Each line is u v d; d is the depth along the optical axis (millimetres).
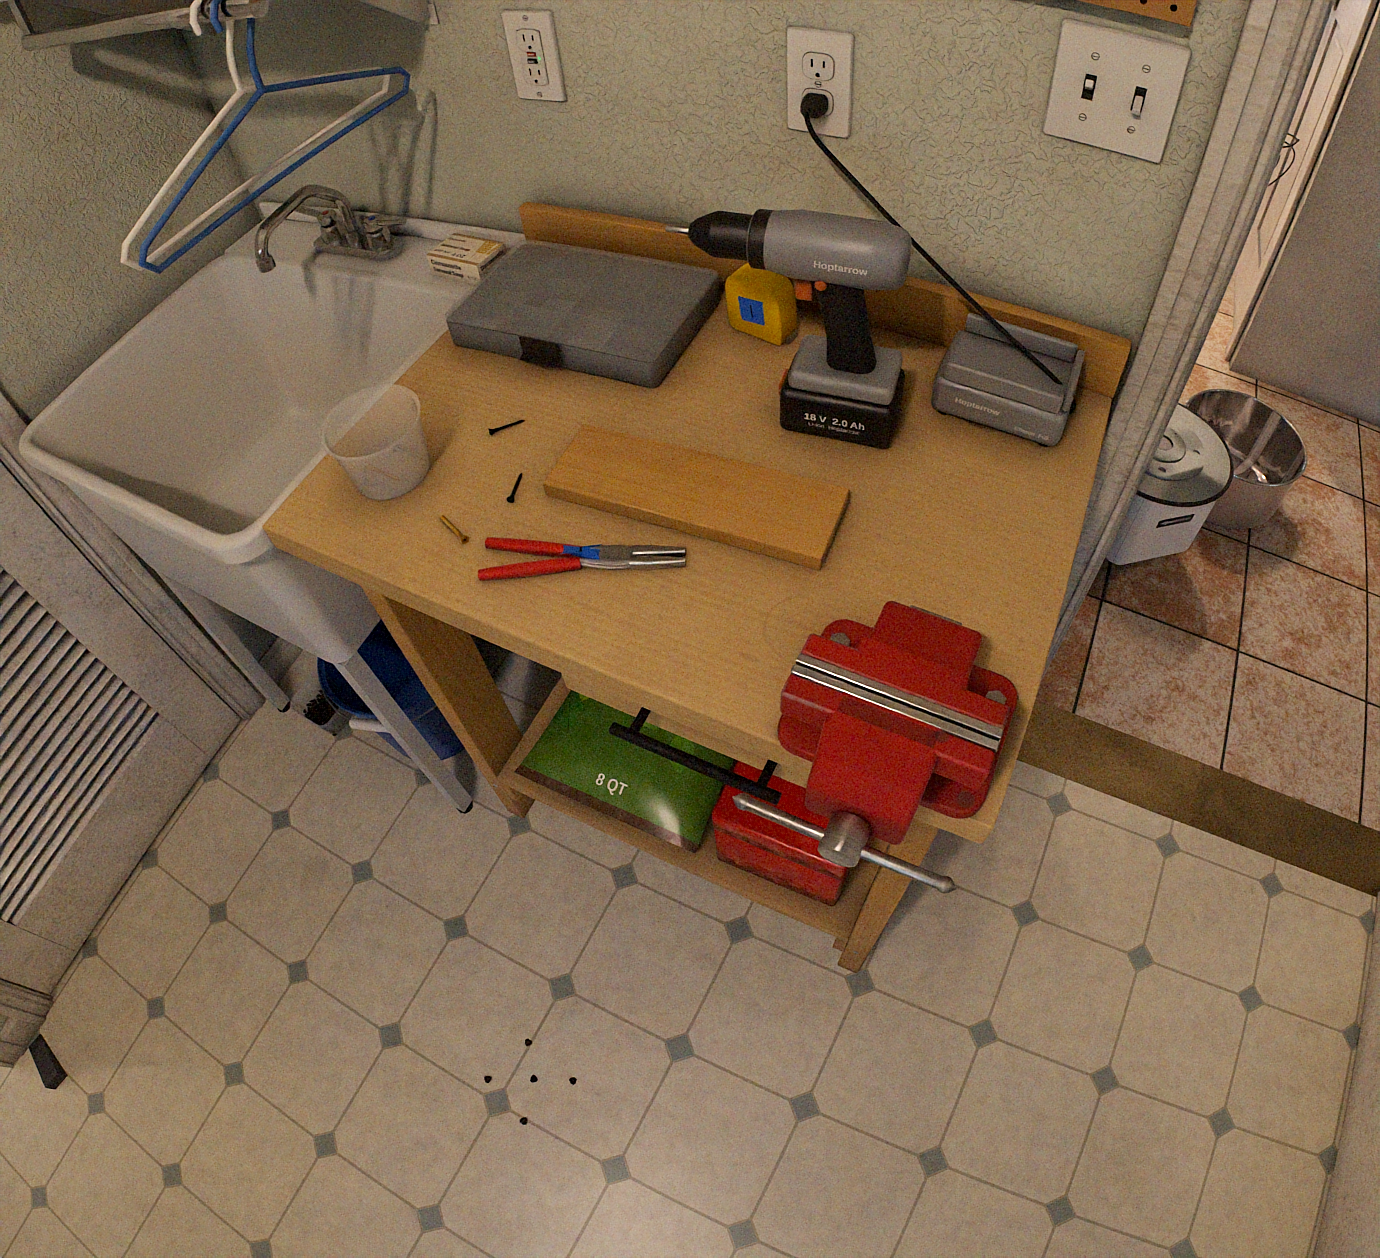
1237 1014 1251
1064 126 675
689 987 1386
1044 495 784
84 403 1105
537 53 855
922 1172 1183
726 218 701
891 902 998
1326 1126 1118
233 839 1590
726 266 968
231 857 1569
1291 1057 1193
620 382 916
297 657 1827
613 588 760
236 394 1360
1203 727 1560
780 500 778
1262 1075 1186
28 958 1334
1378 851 1363
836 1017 1337
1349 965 1262
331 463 887
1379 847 1367
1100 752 1549
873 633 628
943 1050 1288
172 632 1476
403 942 1459
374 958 1444
